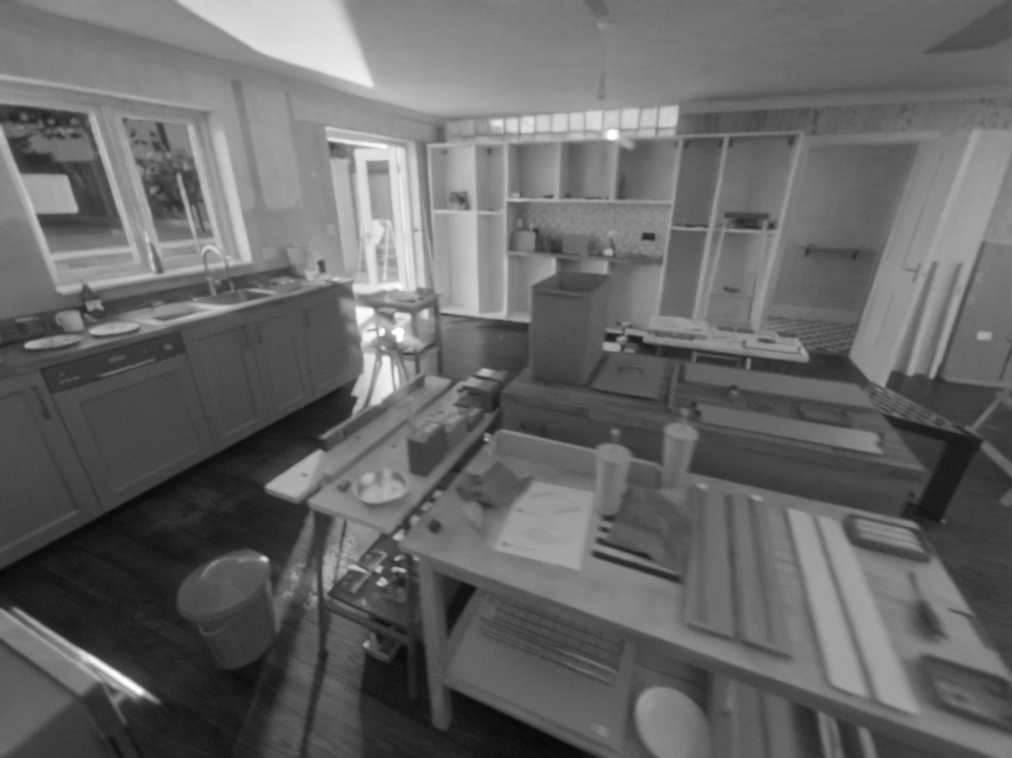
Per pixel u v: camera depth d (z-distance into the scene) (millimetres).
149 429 2365
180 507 2388
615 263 5126
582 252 4945
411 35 2432
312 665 1602
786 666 828
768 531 1133
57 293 2395
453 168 5480
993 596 1887
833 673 816
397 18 2189
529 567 1042
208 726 1419
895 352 3686
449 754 1352
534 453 1437
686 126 4408
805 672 818
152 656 1630
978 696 777
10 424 1862
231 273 3280
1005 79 3332
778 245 4451
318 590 1536
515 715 1224
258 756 1345
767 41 2502
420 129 5100
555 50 2684
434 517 1198
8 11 2054
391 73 3242
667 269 4931
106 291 2595
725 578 995
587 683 1282
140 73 2583
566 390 1631
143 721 1432
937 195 3403
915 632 893
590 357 1694
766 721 1179
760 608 924
